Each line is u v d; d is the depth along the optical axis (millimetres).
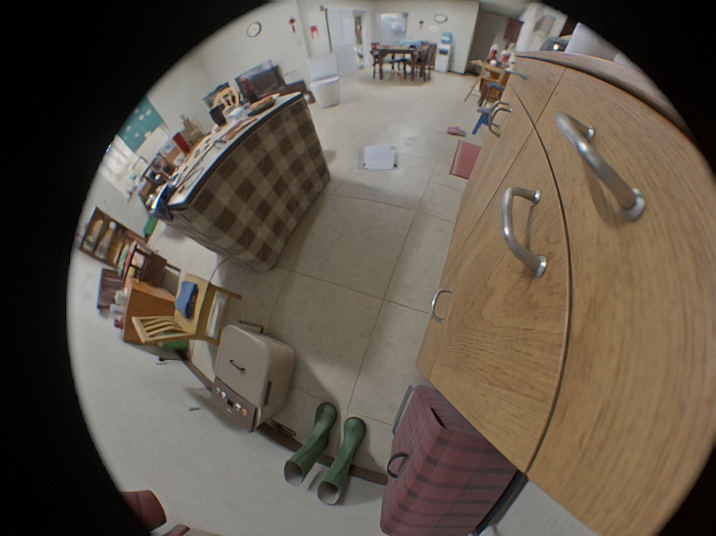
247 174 476
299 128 566
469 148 1253
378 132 1268
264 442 643
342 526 356
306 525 299
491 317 222
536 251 150
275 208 743
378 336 926
